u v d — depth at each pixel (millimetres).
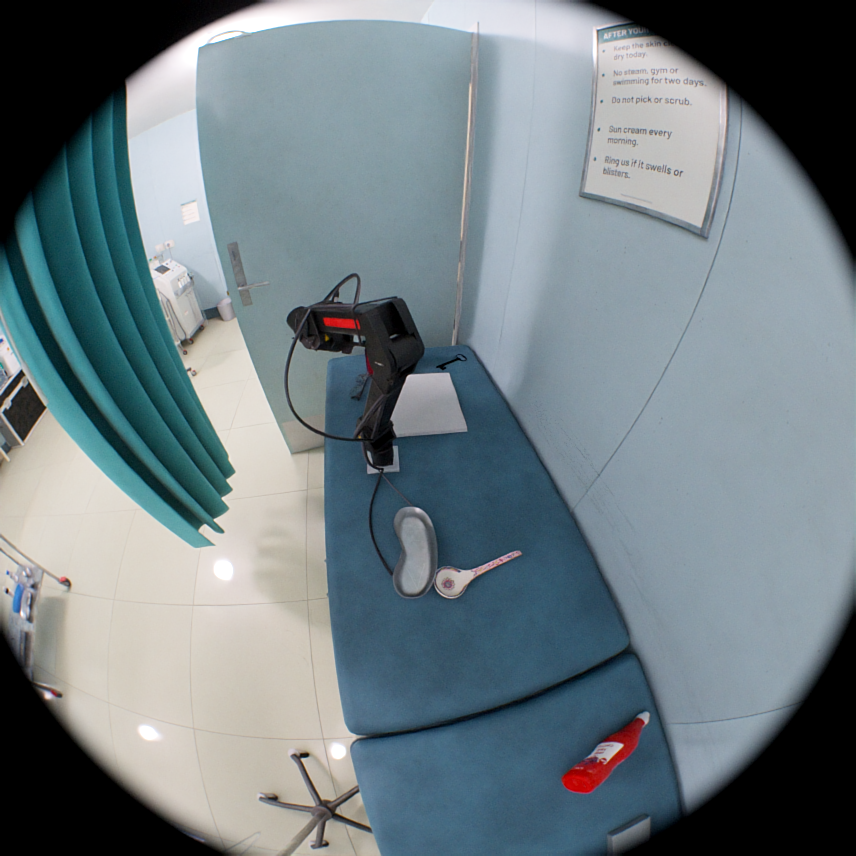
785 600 176
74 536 1108
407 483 757
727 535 302
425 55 524
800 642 123
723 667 249
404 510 666
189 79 739
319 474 1619
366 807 262
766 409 234
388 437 761
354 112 661
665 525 433
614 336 506
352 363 1136
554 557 619
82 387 469
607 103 276
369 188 895
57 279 305
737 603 262
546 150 504
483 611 540
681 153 216
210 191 689
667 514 428
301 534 1362
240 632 1002
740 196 170
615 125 294
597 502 628
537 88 410
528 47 330
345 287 1154
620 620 507
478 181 879
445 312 1393
